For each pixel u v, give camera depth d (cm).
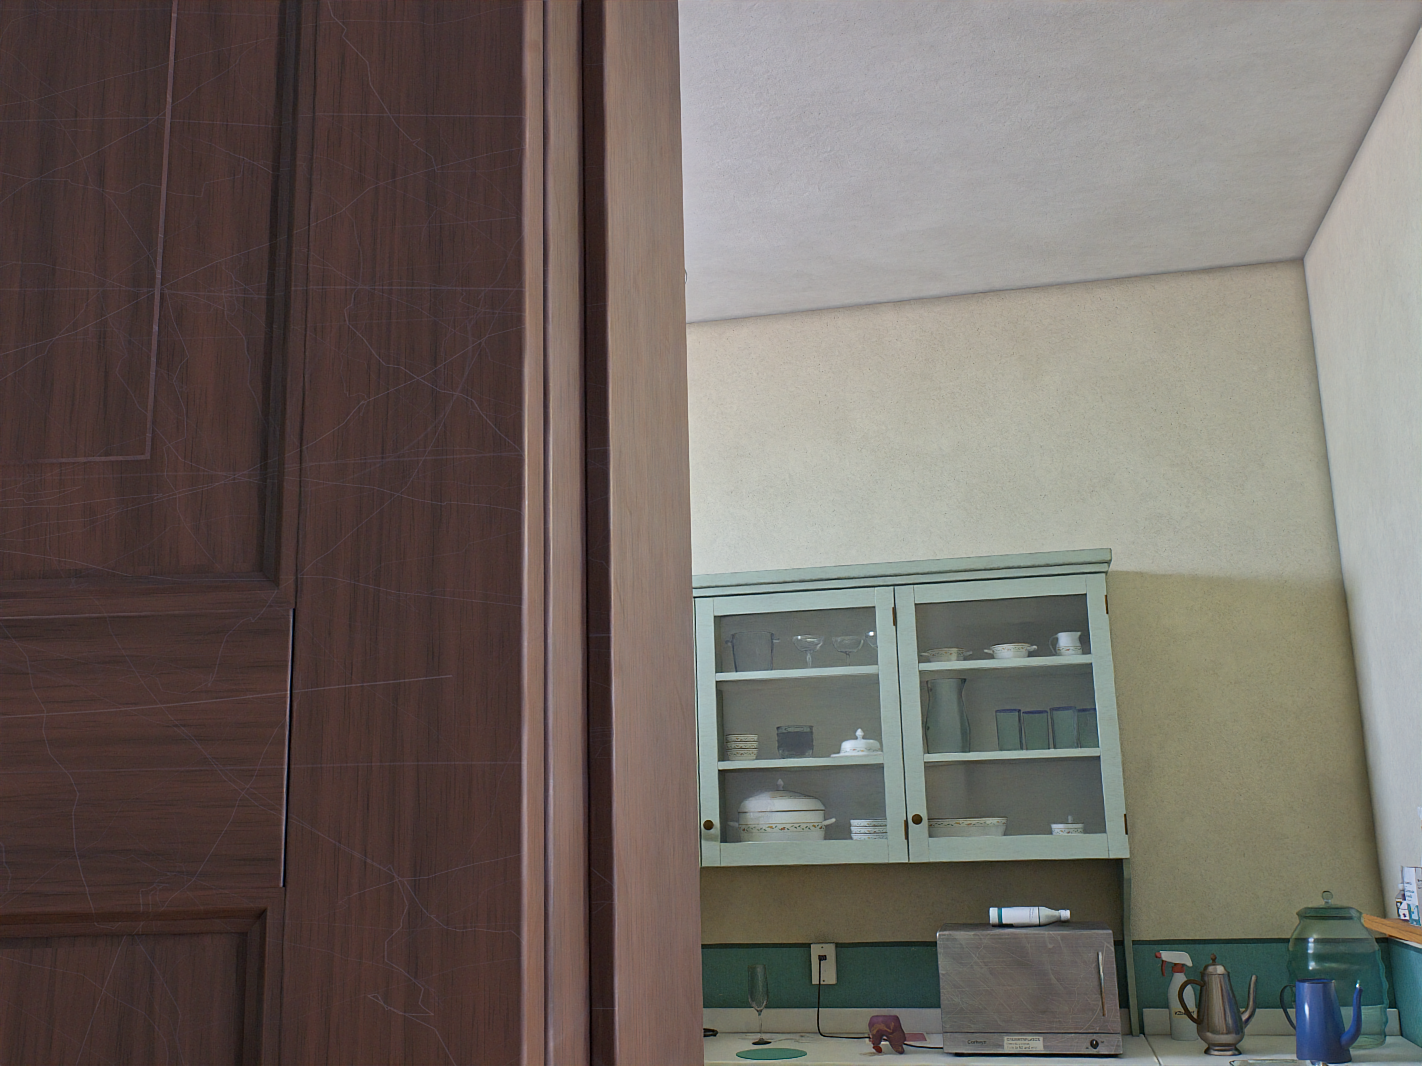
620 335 63.1
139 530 51.4
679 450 78.6
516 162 53.0
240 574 50.7
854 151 353.1
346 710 48.9
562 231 59.5
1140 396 432.7
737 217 389.6
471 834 47.8
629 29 74.0
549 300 57.2
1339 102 335.2
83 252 53.2
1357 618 395.6
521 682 48.8
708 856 399.4
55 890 48.0
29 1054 47.4
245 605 49.9
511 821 47.8
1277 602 411.7
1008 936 367.6
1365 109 338.9
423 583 49.7
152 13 55.3
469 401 51.0
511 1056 46.2
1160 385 432.0
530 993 47.4
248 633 49.6
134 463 51.6
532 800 49.1
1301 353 424.6
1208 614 415.3
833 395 454.5
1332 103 335.6
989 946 368.2
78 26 55.3
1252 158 362.8
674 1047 68.2
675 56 85.2
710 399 463.6
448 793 48.1
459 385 51.2
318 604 49.7
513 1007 46.5
